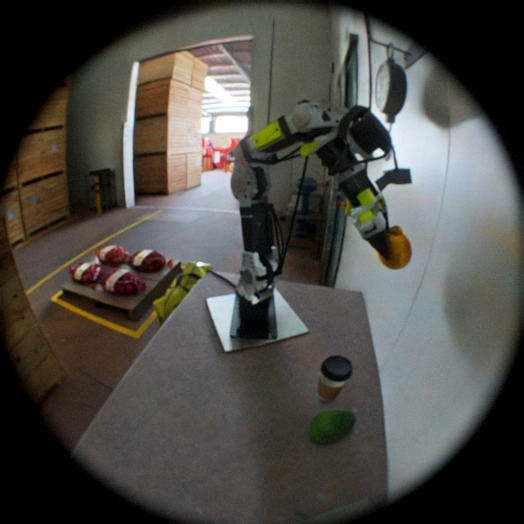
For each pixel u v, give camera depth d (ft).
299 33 10.484
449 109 0.841
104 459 0.886
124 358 5.151
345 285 4.118
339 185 1.287
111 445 1.003
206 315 2.372
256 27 10.681
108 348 5.328
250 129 14.137
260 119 14.081
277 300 2.614
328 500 0.826
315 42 10.653
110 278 6.602
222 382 1.666
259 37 11.108
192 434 1.239
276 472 1.035
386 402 1.420
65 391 3.712
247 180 1.770
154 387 1.533
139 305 6.563
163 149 20.643
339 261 5.201
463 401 0.611
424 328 1.183
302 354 1.966
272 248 2.051
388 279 1.997
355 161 1.137
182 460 1.050
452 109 0.806
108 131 16.062
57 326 5.553
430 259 1.237
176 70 17.143
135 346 5.590
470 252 0.808
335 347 2.039
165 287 8.129
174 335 2.072
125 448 1.020
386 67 1.099
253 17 10.218
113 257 8.171
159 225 14.342
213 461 1.079
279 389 1.636
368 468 0.990
